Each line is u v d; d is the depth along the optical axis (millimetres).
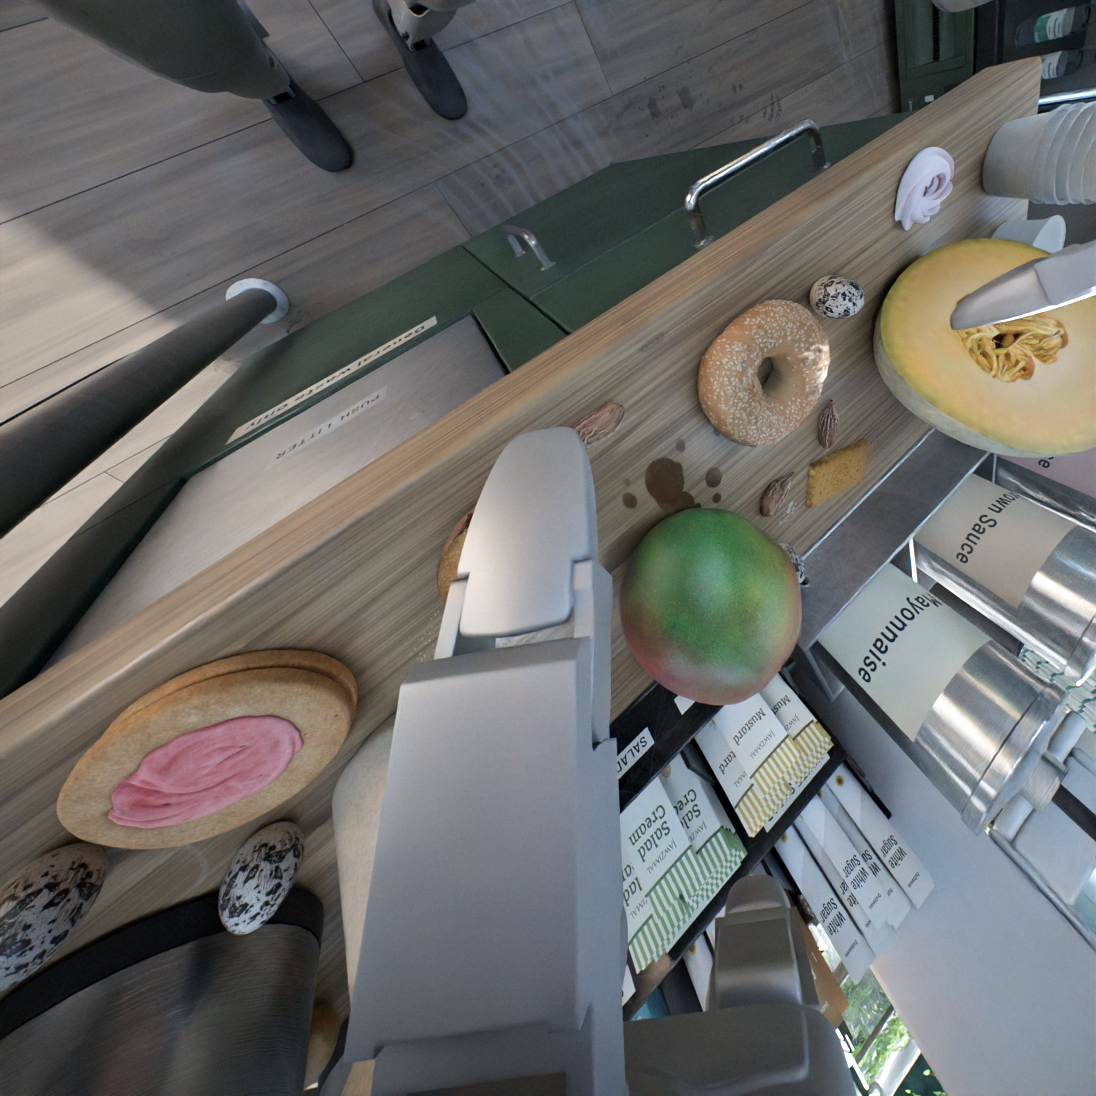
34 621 241
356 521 168
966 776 252
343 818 176
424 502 179
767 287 240
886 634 307
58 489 299
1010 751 242
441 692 60
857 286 237
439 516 185
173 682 150
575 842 51
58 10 235
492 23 827
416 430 258
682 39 1022
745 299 234
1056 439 237
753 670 204
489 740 56
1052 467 371
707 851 260
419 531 182
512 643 230
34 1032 150
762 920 116
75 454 312
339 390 387
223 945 177
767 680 216
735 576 203
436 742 57
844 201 249
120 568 263
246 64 344
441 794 54
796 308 232
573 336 224
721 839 263
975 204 322
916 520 350
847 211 253
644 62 995
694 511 221
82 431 324
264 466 306
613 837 63
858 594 326
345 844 170
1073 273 125
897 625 308
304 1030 184
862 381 323
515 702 58
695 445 252
